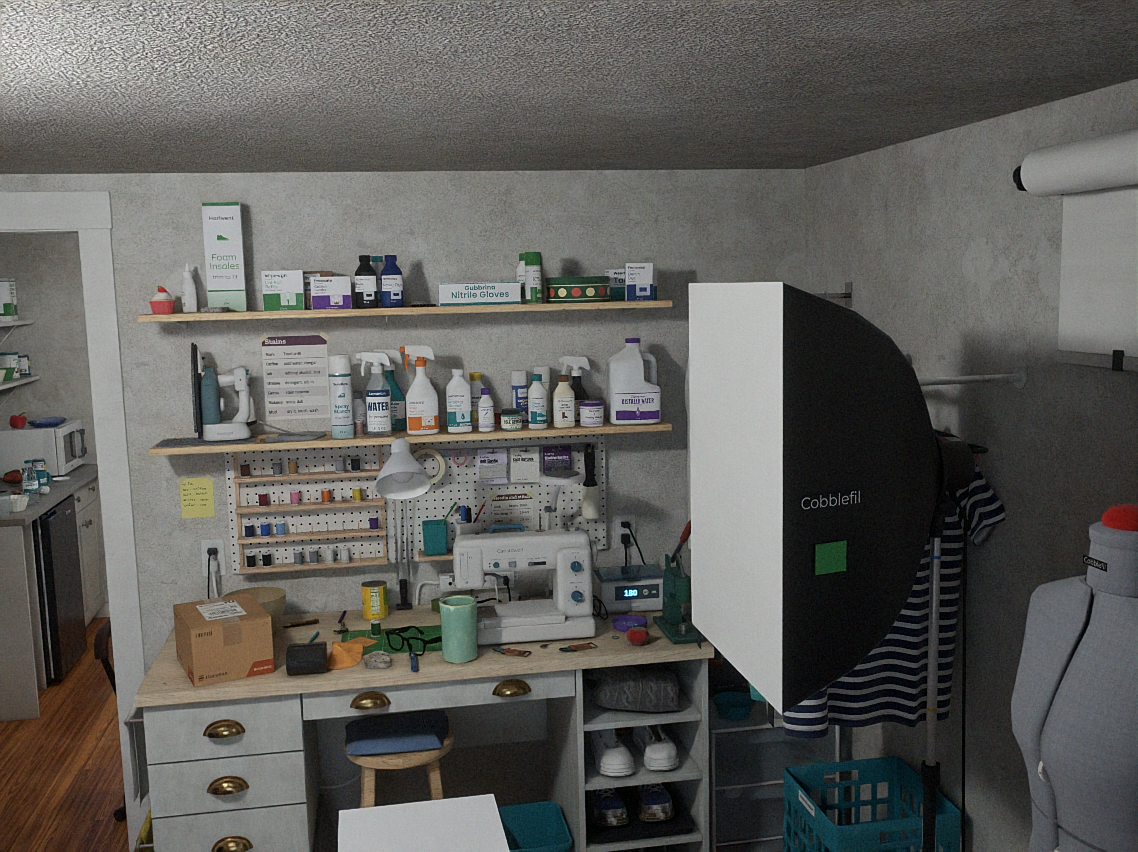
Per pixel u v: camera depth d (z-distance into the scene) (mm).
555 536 3041
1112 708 1377
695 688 3050
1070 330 2085
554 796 3400
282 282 3046
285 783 2817
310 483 3296
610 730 3128
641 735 3162
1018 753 2444
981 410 2526
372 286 3090
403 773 3488
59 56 1567
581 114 2228
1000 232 2417
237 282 3114
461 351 3347
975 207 2511
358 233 3248
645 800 3125
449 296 3123
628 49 1614
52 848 3666
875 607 1827
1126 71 1895
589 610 3055
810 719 2437
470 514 3327
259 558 3299
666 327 3450
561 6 1354
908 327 2849
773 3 1365
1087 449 2158
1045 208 2254
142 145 2532
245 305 3125
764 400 1773
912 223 2802
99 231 3106
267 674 2821
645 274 3220
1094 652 1428
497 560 3016
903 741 2986
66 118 2118
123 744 3304
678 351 3467
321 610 3374
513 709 3451
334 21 1401
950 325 2643
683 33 1519
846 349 1734
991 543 2511
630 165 3233
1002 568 2472
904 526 1854
